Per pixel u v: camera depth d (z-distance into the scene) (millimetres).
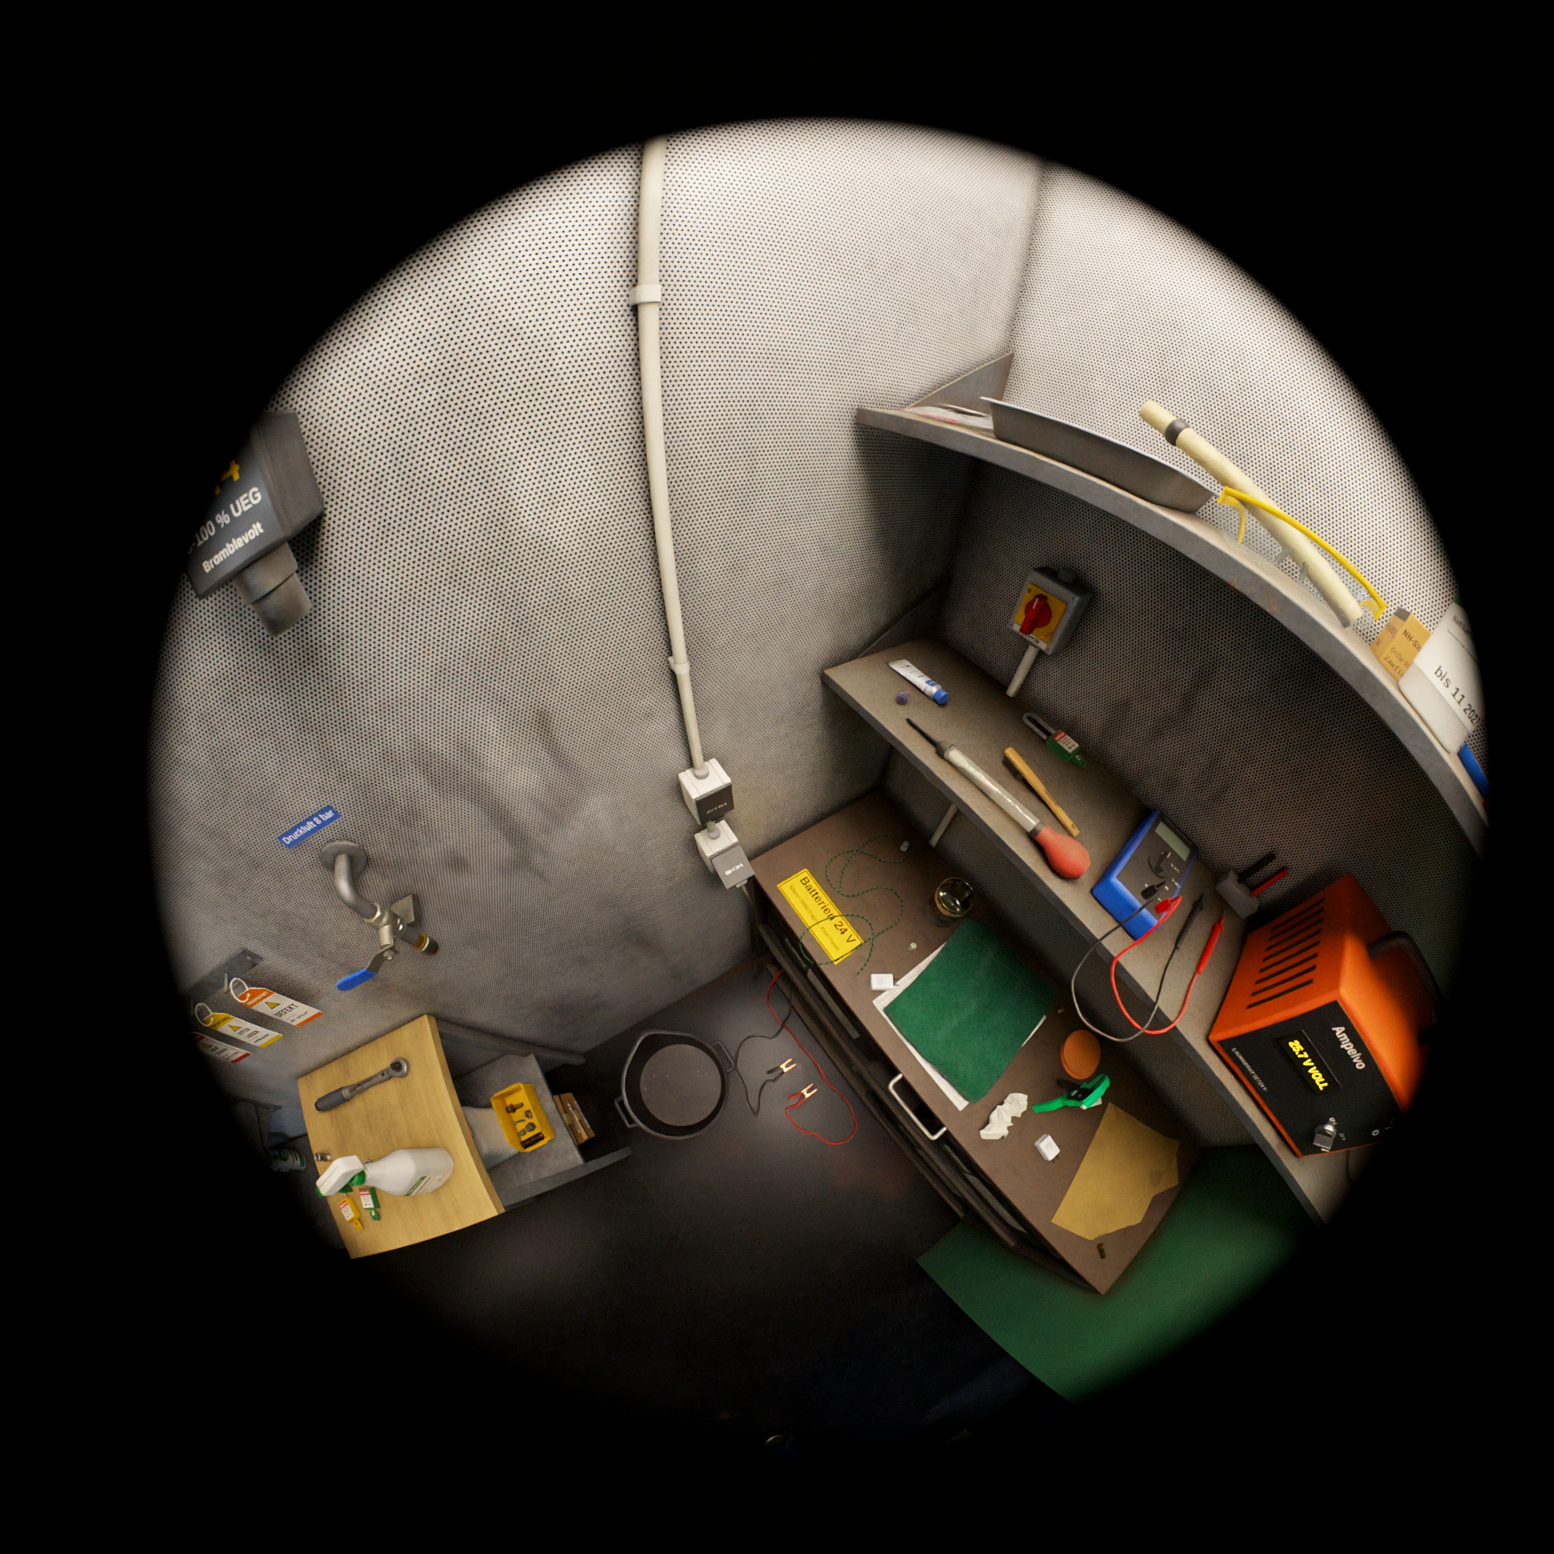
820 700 730
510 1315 597
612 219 127
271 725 208
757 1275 890
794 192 155
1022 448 283
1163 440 314
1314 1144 184
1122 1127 631
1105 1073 710
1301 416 170
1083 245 210
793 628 573
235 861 218
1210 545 193
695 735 574
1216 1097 544
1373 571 185
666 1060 1329
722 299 223
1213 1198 429
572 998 941
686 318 225
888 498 494
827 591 559
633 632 430
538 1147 795
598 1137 1121
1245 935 422
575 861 622
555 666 397
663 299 203
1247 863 433
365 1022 495
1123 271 205
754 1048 1398
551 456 256
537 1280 729
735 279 212
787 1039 1430
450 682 328
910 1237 1000
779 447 367
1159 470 206
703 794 622
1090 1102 544
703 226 161
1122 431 345
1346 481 167
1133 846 449
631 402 260
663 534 353
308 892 314
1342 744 281
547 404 223
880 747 1001
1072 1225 510
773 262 211
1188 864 436
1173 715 468
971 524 594
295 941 322
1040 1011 771
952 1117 664
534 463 252
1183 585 386
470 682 343
